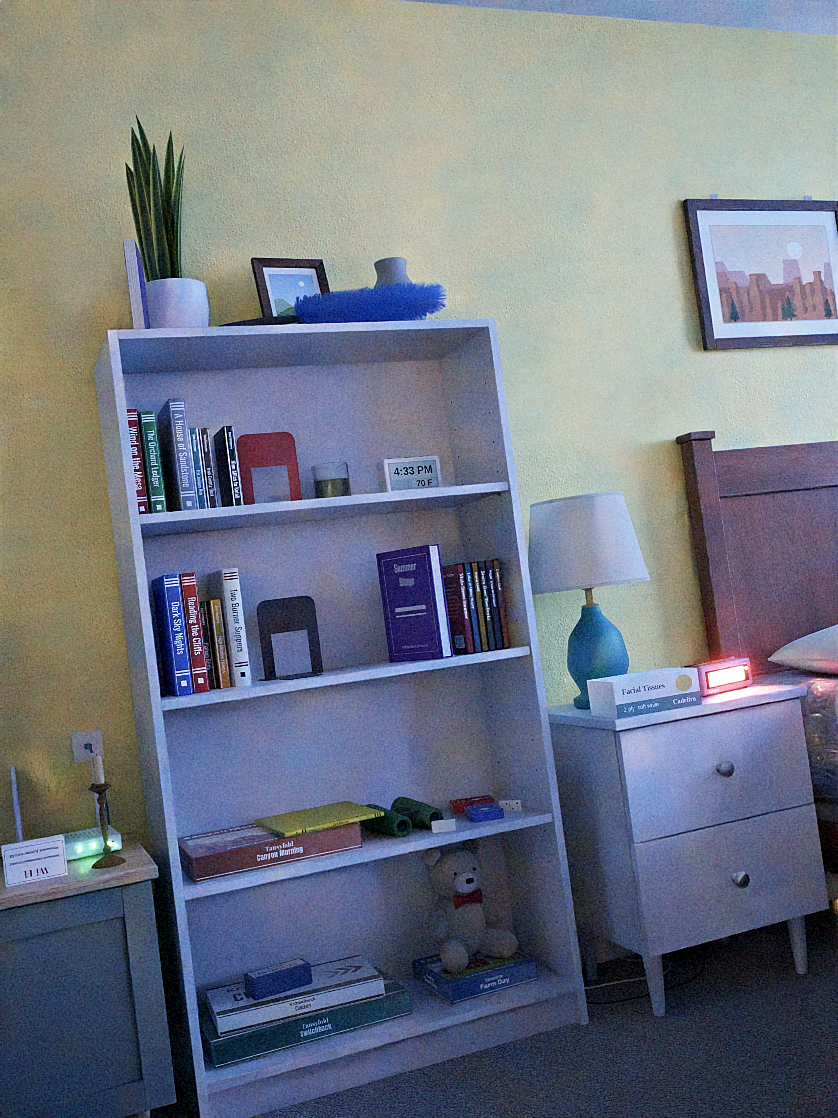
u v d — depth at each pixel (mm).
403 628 2351
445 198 2694
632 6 2866
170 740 2328
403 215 2651
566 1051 2177
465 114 2733
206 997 2260
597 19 2893
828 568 2943
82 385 2355
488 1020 2245
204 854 2093
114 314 2392
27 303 2330
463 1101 2018
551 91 2825
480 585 2339
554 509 2460
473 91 2746
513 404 2711
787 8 2982
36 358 2327
